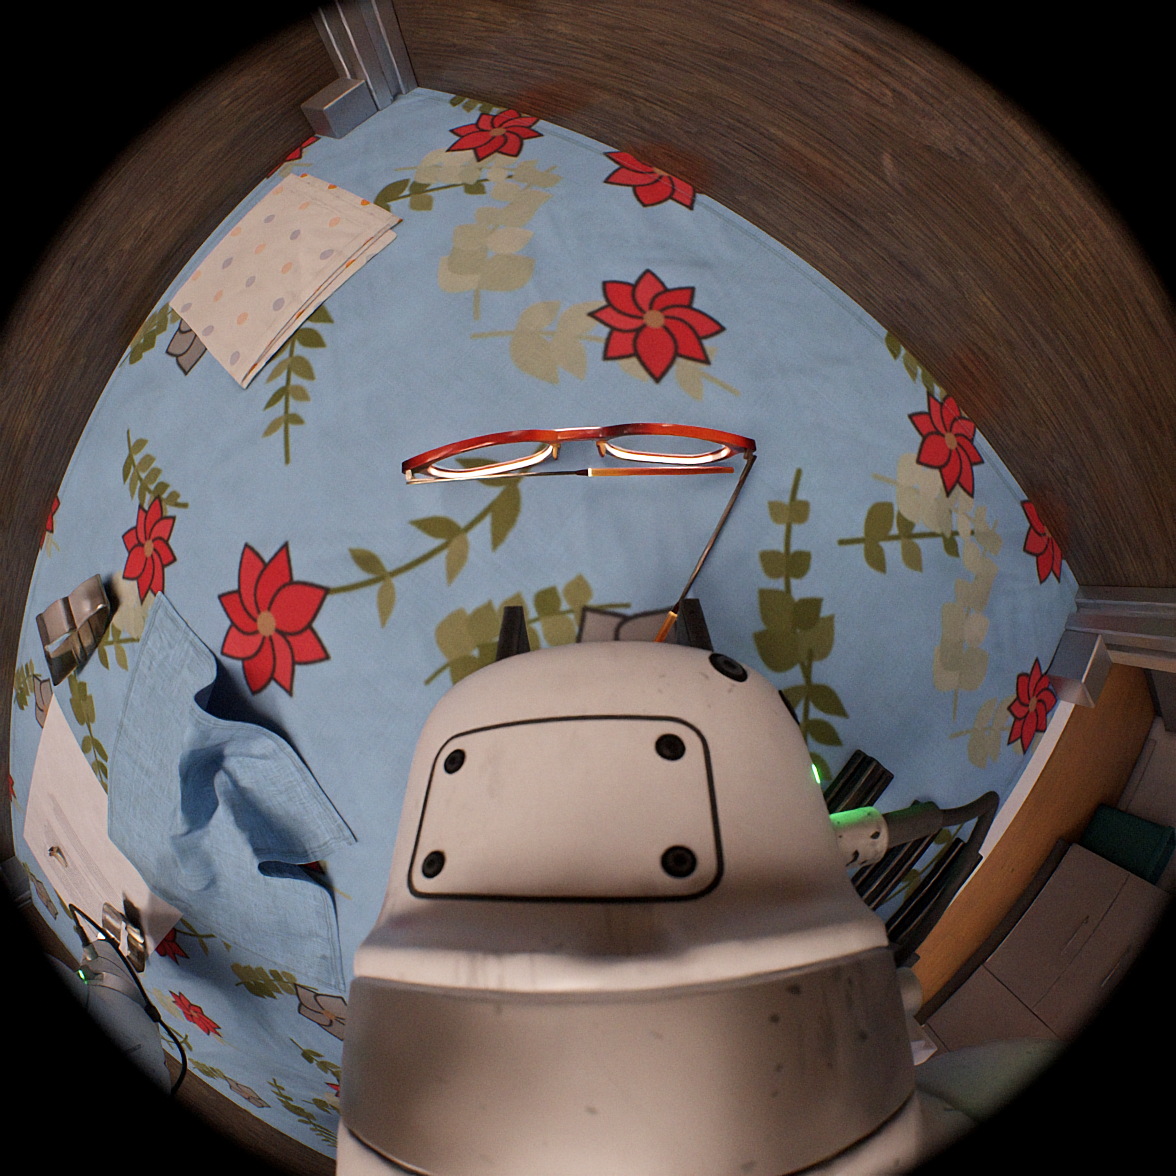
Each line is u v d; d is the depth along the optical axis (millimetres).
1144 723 1121
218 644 206
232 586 206
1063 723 231
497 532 210
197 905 204
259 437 203
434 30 131
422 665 211
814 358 212
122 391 196
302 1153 210
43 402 144
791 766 65
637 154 200
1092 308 93
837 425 213
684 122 159
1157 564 141
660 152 190
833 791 213
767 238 208
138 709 204
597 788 56
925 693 221
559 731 63
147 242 150
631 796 55
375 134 195
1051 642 224
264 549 206
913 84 70
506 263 205
